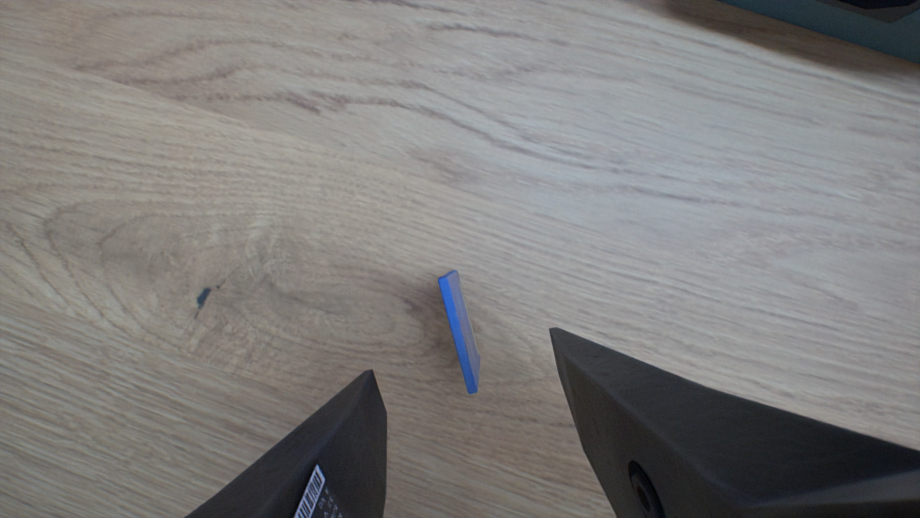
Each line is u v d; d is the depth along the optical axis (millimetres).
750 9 127
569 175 132
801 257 128
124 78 140
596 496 131
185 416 138
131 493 139
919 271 126
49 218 141
